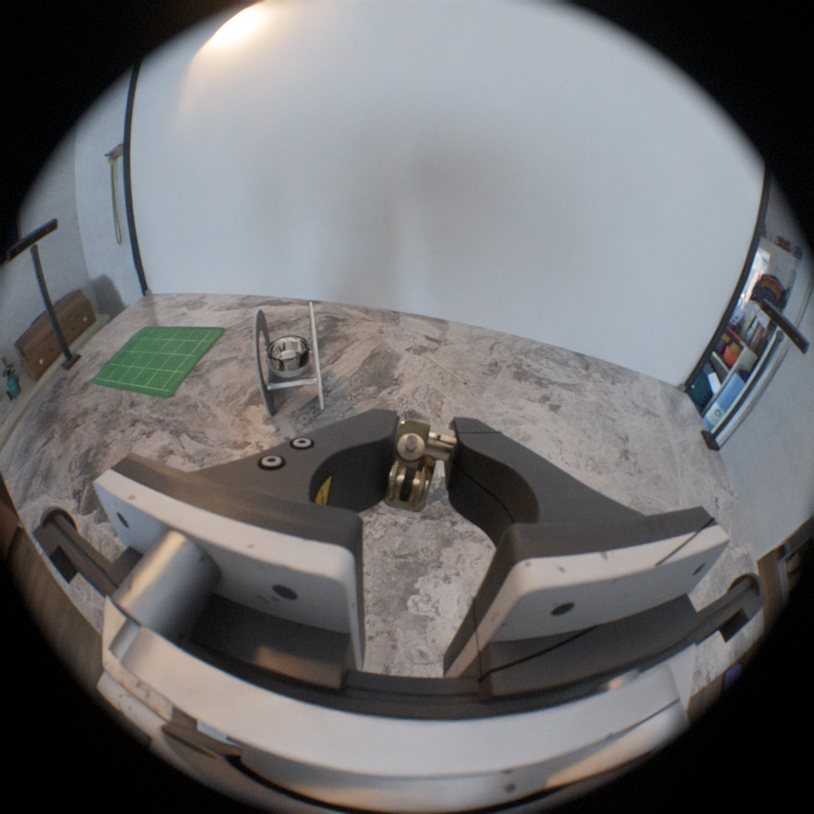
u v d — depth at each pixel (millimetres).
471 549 288
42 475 201
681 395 587
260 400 409
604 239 440
